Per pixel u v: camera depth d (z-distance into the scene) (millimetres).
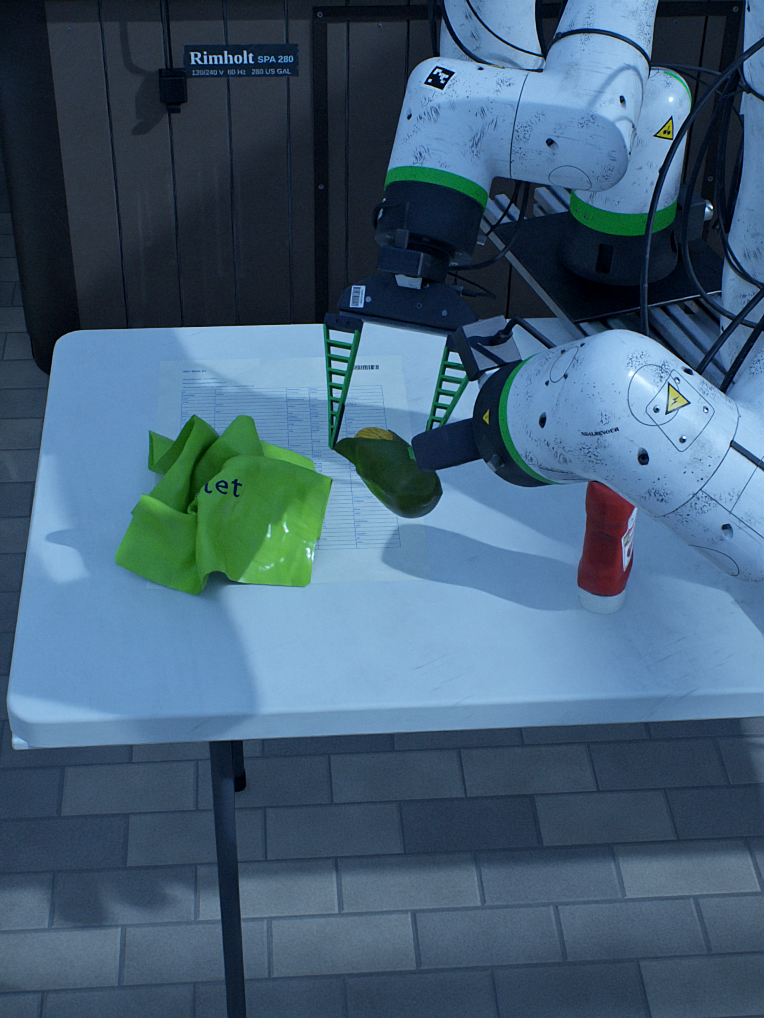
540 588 1773
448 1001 2255
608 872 2429
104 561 1793
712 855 2456
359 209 3149
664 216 2125
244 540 1761
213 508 1726
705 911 2378
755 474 1217
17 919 2345
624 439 1192
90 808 2502
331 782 2551
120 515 1853
